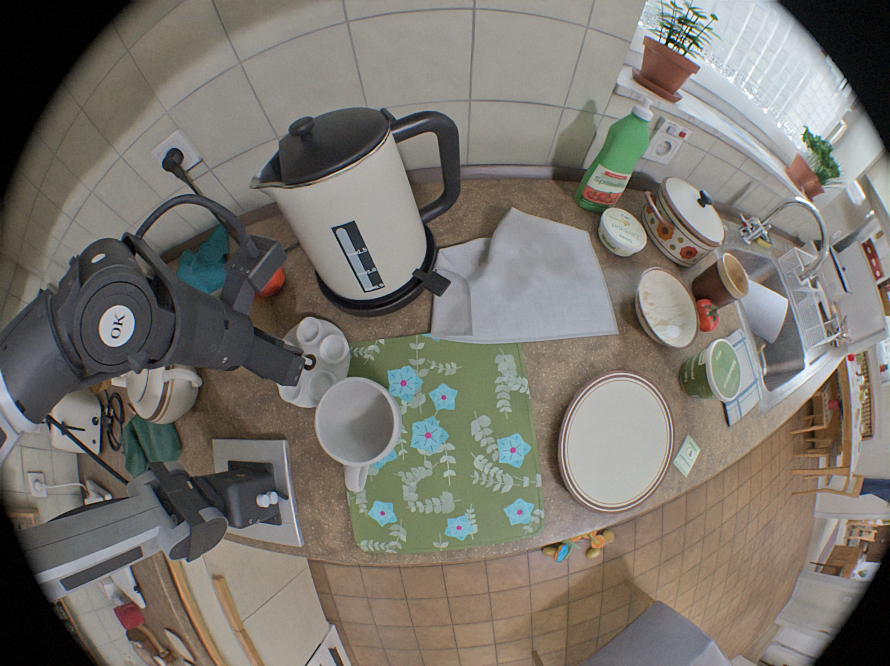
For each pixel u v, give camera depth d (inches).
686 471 11.80
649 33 6.90
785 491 36.86
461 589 38.15
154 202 10.21
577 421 12.34
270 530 10.69
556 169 16.41
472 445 12.50
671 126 10.60
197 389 12.92
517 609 36.57
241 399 12.99
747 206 16.51
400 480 12.05
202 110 6.63
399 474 12.12
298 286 14.76
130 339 2.98
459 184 11.82
